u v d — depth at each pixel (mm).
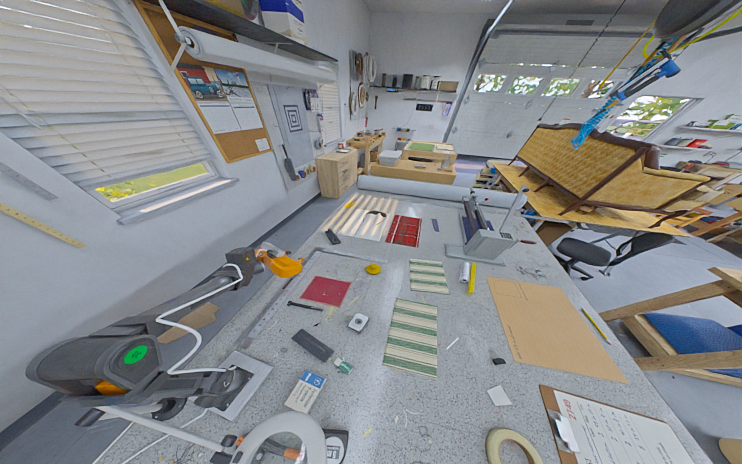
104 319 1107
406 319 706
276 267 599
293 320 679
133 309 1226
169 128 1166
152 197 1223
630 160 1367
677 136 3561
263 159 1887
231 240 1801
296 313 702
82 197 907
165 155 1190
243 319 672
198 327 1380
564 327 716
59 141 824
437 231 1206
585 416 507
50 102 788
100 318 1089
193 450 423
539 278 920
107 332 257
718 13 793
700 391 1247
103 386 254
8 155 716
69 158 862
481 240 894
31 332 879
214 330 1386
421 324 693
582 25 2816
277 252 587
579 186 1735
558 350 646
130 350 243
